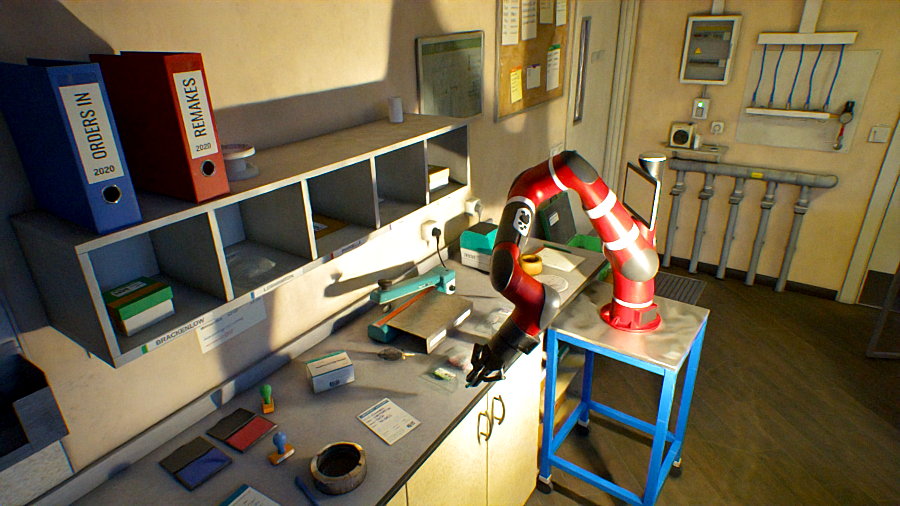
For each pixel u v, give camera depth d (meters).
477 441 1.651
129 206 0.967
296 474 1.299
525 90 2.641
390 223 1.567
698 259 4.140
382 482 1.267
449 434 1.438
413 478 1.368
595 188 1.555
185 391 1.450
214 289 1.184
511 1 2.353
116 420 1.310
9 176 1.033
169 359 1.390
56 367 1.174
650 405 2.814
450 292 2.041
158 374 1.375
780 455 2.490
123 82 1.053
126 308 1.036
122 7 1.127
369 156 1.431
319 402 1.528
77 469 1.259
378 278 2.022
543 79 2.776
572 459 2.499
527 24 2.508
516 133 2.690
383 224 1.560
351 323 1.901
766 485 2.342
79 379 1.218
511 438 1.889
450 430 1.438
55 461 1.209
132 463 1.347
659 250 4.287
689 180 3.973
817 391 2.878
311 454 1.354
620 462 2.478
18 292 1.085
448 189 1.842
